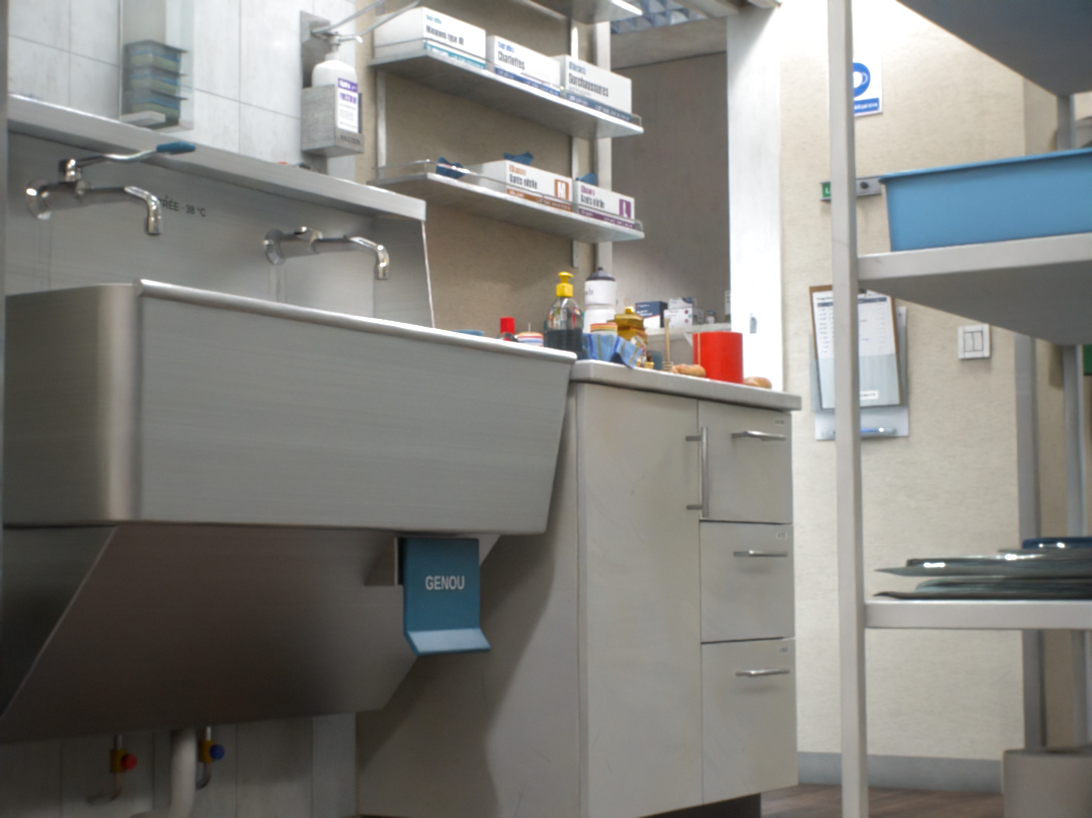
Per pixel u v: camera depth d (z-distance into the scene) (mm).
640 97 7652
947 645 4995
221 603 2941
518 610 3538
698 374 3856
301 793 3552
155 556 2752
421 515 3099
